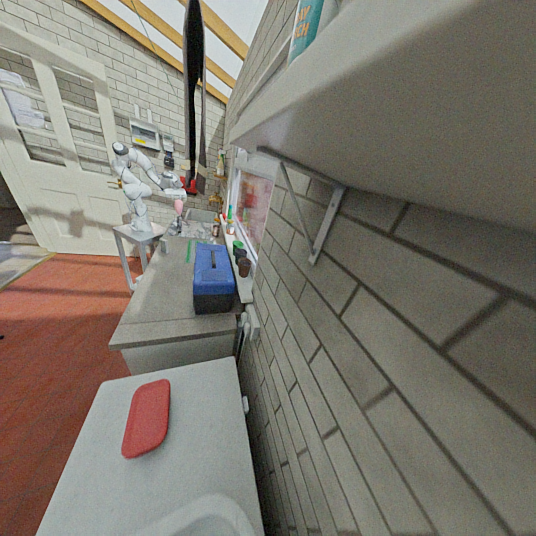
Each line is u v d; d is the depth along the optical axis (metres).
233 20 0.837
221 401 0.525
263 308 0.608
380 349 0.202
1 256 1.615
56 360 1.078
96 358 1.169
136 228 1.400
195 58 0.468
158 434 0.376
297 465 0.371
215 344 0.729
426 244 0.159
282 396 0.453
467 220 0.131
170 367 0.697
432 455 0.148
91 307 1.482
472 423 0.125
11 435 0.765
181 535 0.212
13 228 2.021
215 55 1.202
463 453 0.128
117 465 0.353
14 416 0.818
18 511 0.618
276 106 0.081
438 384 0.147
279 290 0.485
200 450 0.417
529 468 0.098
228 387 0.567
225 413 0.501
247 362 0.806
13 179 1.470
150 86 1.583
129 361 0.584
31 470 0.707
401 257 0.182
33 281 1.503
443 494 0.138
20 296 1.347
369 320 0.218
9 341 1.071
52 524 0.272
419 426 0.159
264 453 0.571
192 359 0.725
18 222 2.151
